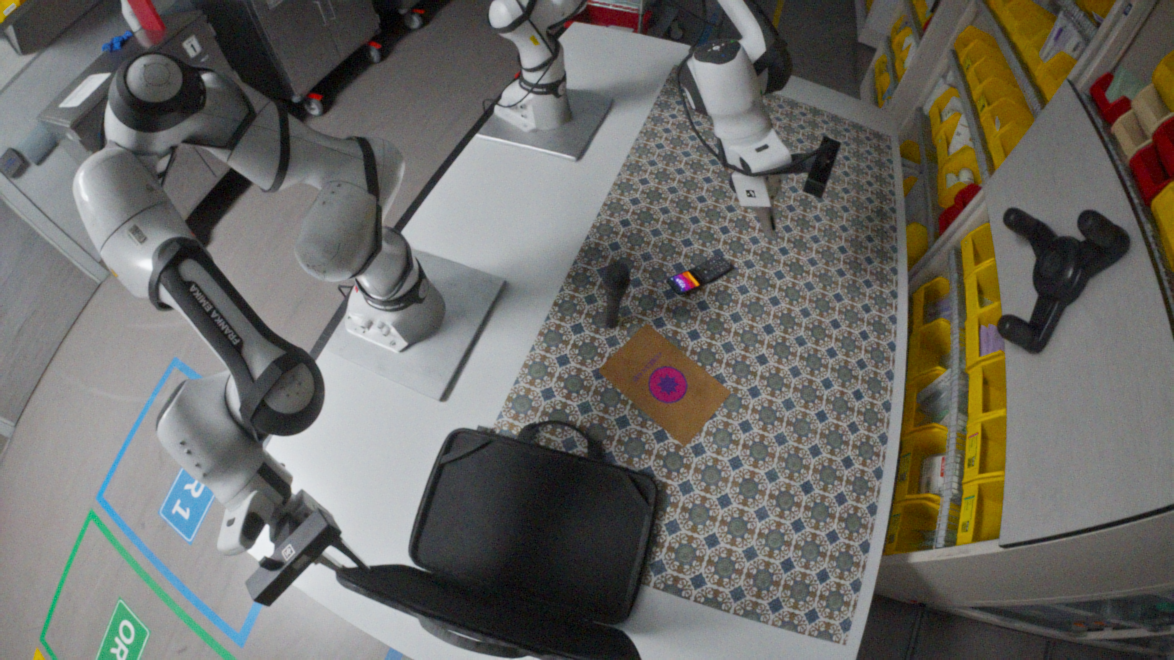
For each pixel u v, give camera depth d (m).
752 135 0.624
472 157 1.204
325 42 2.304
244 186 2.310
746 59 0.561
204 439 0.430
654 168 1.169
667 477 0.823
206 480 0.438
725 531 0.774
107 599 1.299
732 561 0.750
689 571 0.746
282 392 0.439
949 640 1.224
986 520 0.760
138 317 1.930
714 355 0.929
